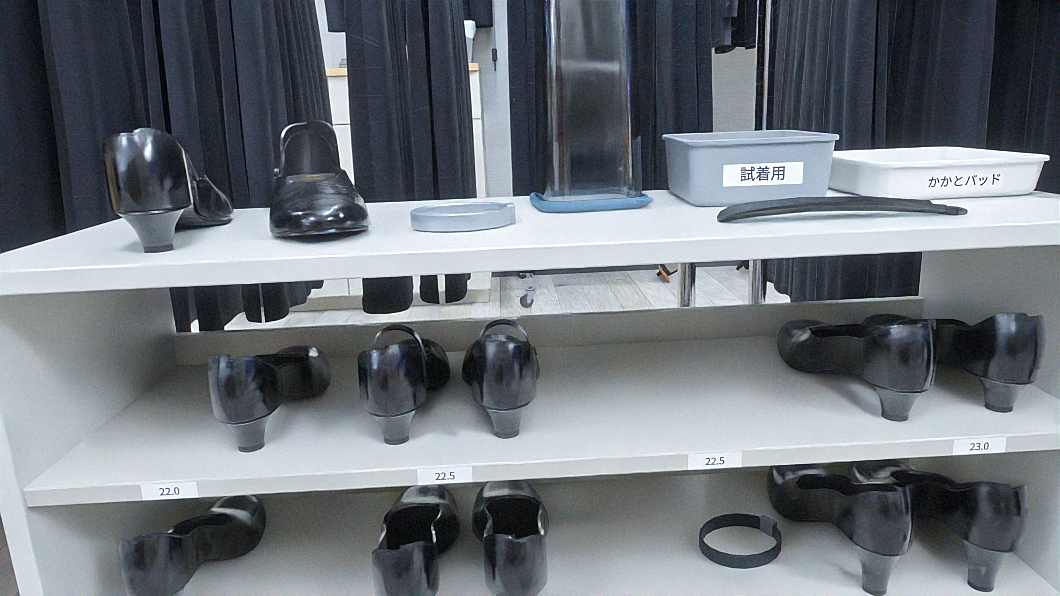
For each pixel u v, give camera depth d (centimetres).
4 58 85.1
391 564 63.5
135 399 76.9
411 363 61.6
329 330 86.8
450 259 54.8
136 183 54.9
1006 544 65.7
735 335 88.9
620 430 64.9
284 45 102.5
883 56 96.7
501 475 60.2
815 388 72.4
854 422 64.6
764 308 88.3
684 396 71.8
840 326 77.3
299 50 113.1
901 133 114.6
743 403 69.6
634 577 73.5
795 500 79.5
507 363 60.8
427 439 64.7
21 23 88.6
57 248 62.3
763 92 115.8
